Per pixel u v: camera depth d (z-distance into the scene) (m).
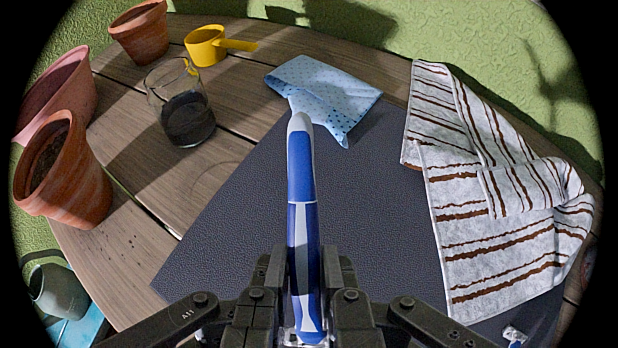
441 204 0.249
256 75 0.366
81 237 0.242
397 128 0.306
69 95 0.265
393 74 0.365
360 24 0.391
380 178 0.273
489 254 0.222
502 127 0.293
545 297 0.191
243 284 0.222
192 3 0.509
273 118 0.321
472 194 0.245
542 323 0.176
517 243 0.223
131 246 0.240
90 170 0.214
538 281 0.190
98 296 0.208
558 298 0.186
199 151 0.299
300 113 0.115
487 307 0.195
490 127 0.300
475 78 0.348
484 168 0.245
